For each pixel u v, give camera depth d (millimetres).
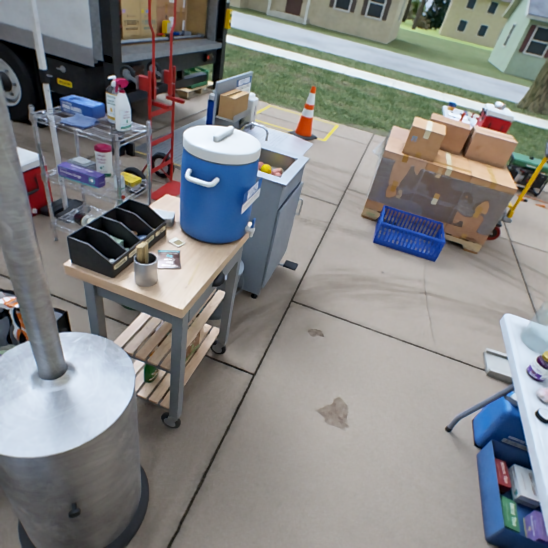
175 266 1435
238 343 2374
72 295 2421
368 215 4036
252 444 1883
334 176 4806
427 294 3175
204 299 1538
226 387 2110
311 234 3576
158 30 4739
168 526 1547
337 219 3911
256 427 1958
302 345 2462
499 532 1666
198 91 6563
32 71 3949
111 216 1475
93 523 1245
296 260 3197
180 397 1703
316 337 2542
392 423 2131
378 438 2041
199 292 1379
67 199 3163
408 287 3202
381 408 2196
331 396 2196
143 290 1311
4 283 2391
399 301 3026
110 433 1031
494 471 1850
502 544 1705
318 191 4359
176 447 1801
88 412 1003
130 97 4156
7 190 677
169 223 1630
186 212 1541
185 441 1831
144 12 4401
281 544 1573
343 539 1630
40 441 934
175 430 1864
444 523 1762
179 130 4917
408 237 3883
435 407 2274
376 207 3955
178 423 1826
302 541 1595
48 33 3549
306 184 4448
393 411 2195
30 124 4292
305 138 5687
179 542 1512
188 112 5700
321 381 2266
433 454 2028
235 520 1609
